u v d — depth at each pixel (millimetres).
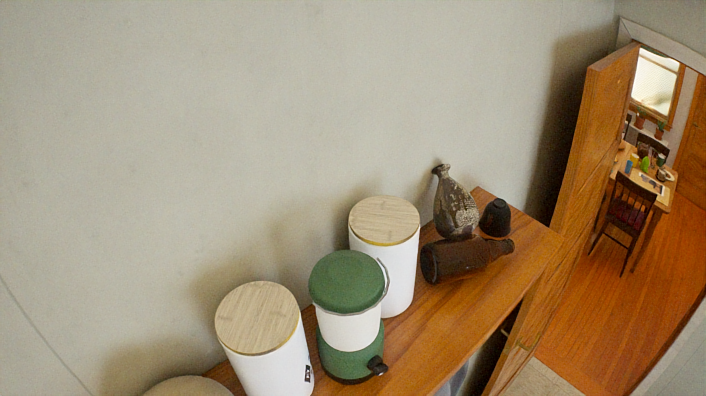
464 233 636
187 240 419
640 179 2627
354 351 468
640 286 2698
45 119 253
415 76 555
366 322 442
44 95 243
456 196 636
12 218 257
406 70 537
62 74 248
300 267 571
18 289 282
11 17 188
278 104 424
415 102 582
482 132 767
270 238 506
